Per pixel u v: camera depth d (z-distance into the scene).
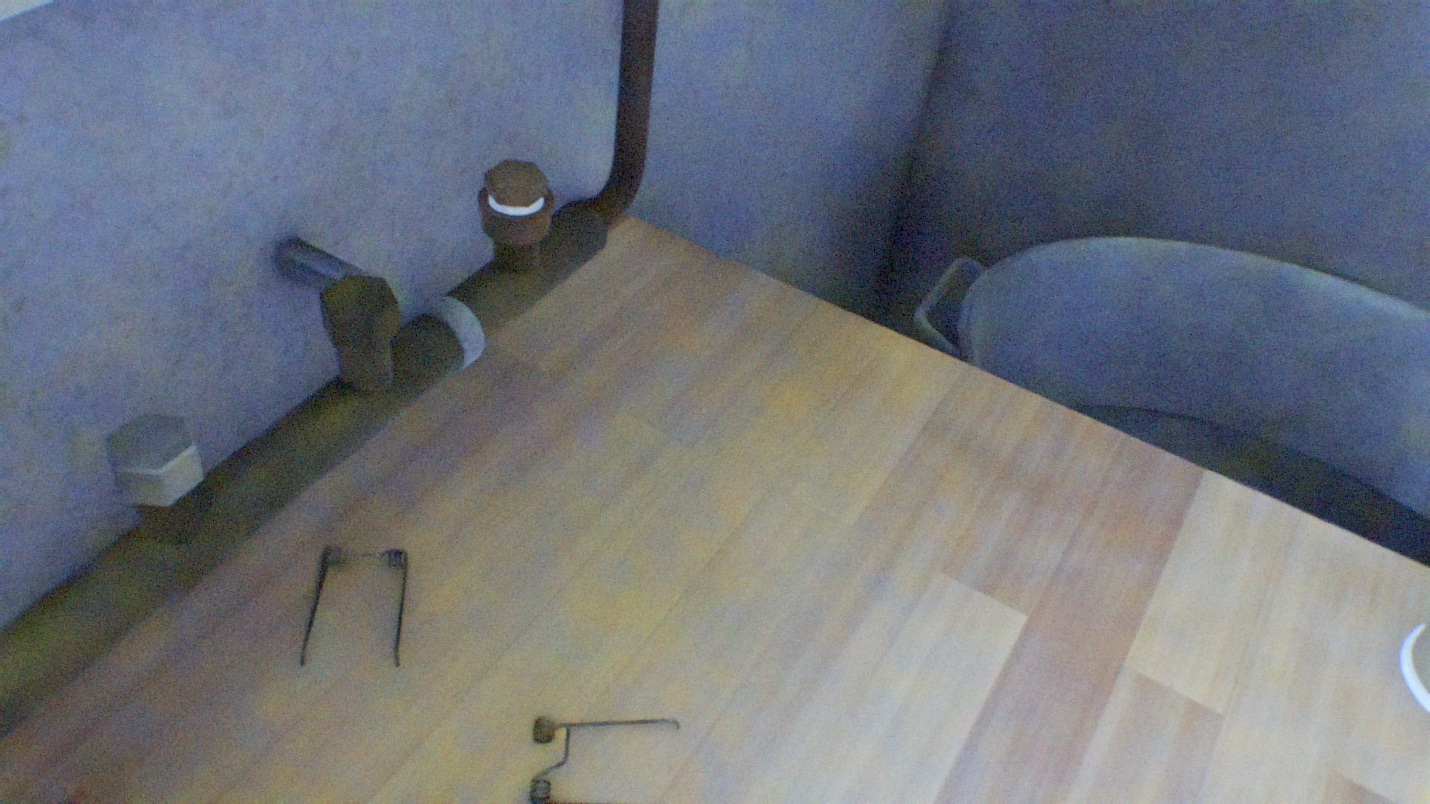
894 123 1.216
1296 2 1.050
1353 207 1.114
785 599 0.525
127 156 0.432
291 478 0.426
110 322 0.457
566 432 0.585
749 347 0.644
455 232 0.629
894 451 0.597
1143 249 1.121
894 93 1.176
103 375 0.464
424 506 0.543
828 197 1.133
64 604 0.371
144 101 0.429
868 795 0.461
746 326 0.656
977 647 0.516
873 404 0.621
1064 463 0.603
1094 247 1.112
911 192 1.348
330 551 0.510
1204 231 1.199
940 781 0.468
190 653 0.477
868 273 1.367
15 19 0.375
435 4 0.542
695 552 0.539
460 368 0.494
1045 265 1.096
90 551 0.497
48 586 0.485
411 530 0.532
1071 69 1.183
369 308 0.431
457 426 0.581
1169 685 0.511
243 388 0.537
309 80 0.494
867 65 1.074
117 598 0.379
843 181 1.152
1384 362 1.112
